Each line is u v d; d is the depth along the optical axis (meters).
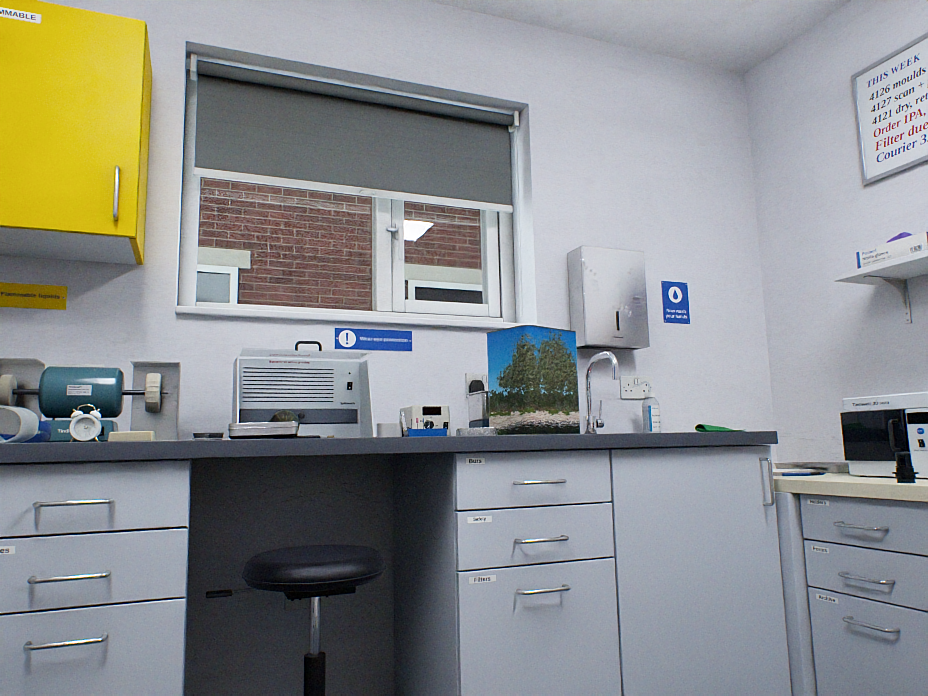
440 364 2.276
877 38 2.402
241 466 2.002
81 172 1.695
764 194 2.863
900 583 1.670
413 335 2.256
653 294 2.642
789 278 2.727
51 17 1.719
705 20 2.605
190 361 1.990
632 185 2.678
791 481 1.954
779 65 2.810
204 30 2.141
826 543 1.868
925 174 2.227
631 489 1.806
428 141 2.487
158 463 1.398
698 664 1.807
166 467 1.403
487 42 2.523
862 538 1.768
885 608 1.704
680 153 2.793
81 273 1.917
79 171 1.693
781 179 2.781
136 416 1.752
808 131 2.664
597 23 2.609
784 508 1.957
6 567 1.279
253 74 2.240
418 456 1.907
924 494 1.598
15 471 1.305
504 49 2.546
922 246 2.046
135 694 1.327
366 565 1.602
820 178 2.605
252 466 2.013
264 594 1.976
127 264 1.964
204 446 1.413
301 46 2.252
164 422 1.774
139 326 1.953
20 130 1.658
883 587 1.710
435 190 2.467
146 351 1.951
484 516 1.643
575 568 1.713
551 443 1.711
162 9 2.102
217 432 1.990
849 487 1.781
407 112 2.477
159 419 1.771
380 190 2.380
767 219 2.843
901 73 2.305
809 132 2.660
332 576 1.535
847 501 1.812
